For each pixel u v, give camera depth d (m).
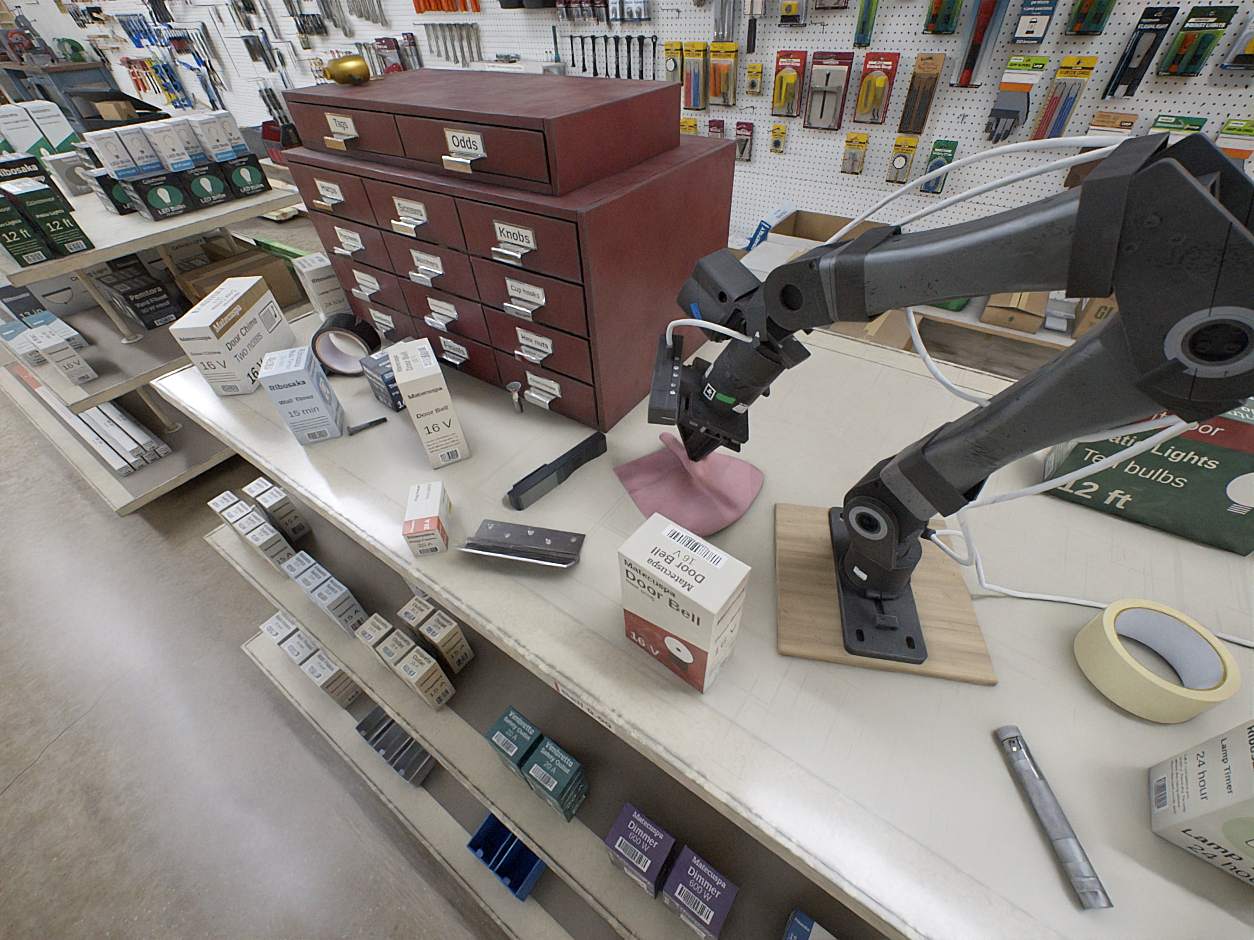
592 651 0.527
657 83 0.708
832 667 0.507
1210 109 1.703
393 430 0.806
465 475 0.726
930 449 0.414
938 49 2.025
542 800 0.734
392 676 0.874
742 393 0.529
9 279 1.332
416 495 0.636
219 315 0.830
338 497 0.702
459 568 0.609
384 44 3.430
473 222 0.669
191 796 1.195
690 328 0.887
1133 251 0.257
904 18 1.994
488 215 0.646
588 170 0.626
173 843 1.130
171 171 1.610
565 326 0.685
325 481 0.726
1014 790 0.426
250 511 1.017
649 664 0.516
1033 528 0.622
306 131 0.812
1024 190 2.087
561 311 0.672
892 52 2.042
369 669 0.885
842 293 0.395
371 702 1.190
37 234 1.458
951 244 0.326
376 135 0.723
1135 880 0.382
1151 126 1.782
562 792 0.640
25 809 1.188
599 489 0.696
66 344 1.531
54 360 1.523
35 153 2.059
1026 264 0.302
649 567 0.422
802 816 0.418
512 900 0.923
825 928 0.626
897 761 0.445
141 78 5.769
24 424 2.291
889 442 0.744
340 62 0.777
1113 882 0.382
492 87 0.737
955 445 0.392
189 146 1.660
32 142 2.043
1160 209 0.245
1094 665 0.482
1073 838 0.388
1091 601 0.543
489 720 0.817
